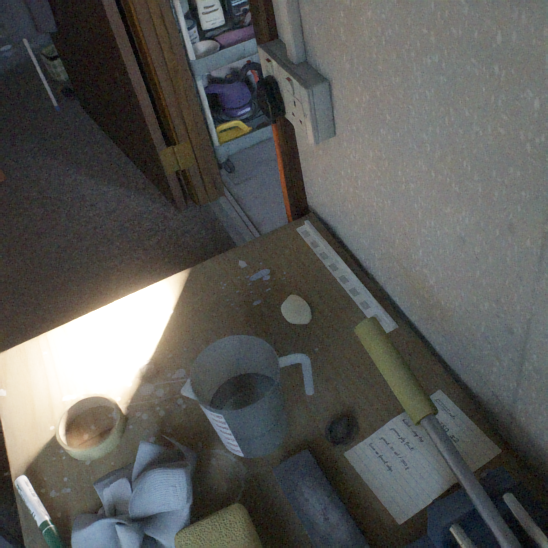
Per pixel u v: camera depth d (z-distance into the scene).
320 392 0.845
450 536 0.649
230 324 0.953
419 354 0.860
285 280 0.989
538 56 0.452
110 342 0.962
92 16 1.991
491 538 0.670
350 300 0.941
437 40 0.555
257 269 1.014
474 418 0.785
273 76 0.887
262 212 2.328
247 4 2.378
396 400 0.819
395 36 0.616
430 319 0.840
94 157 2.740
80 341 0.974
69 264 2.309
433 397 0.813
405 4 0.577
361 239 0.950
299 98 0.829
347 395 0.836
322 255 1.010
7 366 0.964
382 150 0.752
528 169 0.518
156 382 0.899
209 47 2.256
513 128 0.512
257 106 2.624
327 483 0.736
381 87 0.687
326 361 0.877
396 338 0.883
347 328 0.908
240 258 1.037
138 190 2.535
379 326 0.706
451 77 0.560
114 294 2.170
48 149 2.841
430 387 0.824
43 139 2.904
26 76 3.344
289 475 0.749
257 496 0.764
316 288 0.968
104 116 2.656
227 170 2.506
